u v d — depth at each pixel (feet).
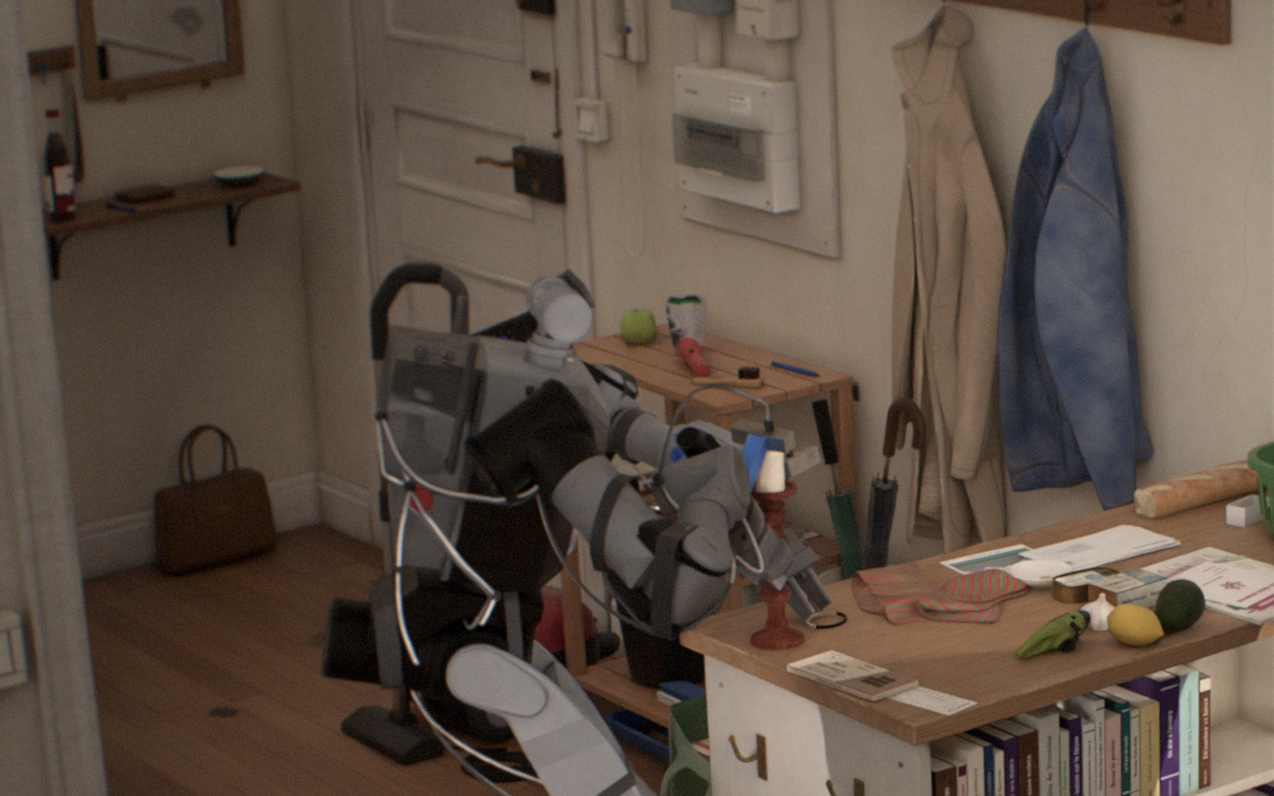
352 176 24.999
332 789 21.372
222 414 26.031
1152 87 17.846
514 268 23.541
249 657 23.800
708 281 21.646
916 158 18.908
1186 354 18.175
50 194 23.996
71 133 24.434
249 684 23.267
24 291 12.021
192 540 25.539
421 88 23.974
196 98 25.130
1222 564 16.330
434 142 24.024
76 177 24.595
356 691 23.085
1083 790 15.367
